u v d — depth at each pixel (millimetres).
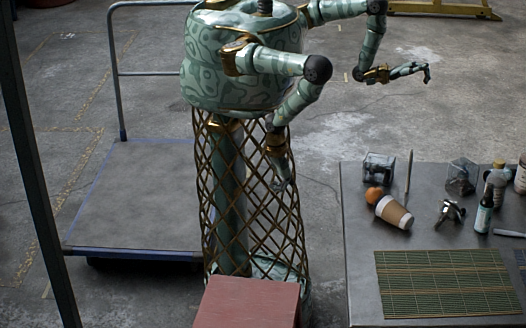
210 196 1994
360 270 1507
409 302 1403
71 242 2467
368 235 1623
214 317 1770
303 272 2295
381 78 1849
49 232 1877
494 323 1335
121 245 2452
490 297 1403
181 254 2411
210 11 1706
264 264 2363
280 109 1592
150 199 2722
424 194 1776
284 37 1669
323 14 1831
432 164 1912
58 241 1944
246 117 1797
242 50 1557
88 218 2606
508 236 1599
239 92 1748
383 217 1648
